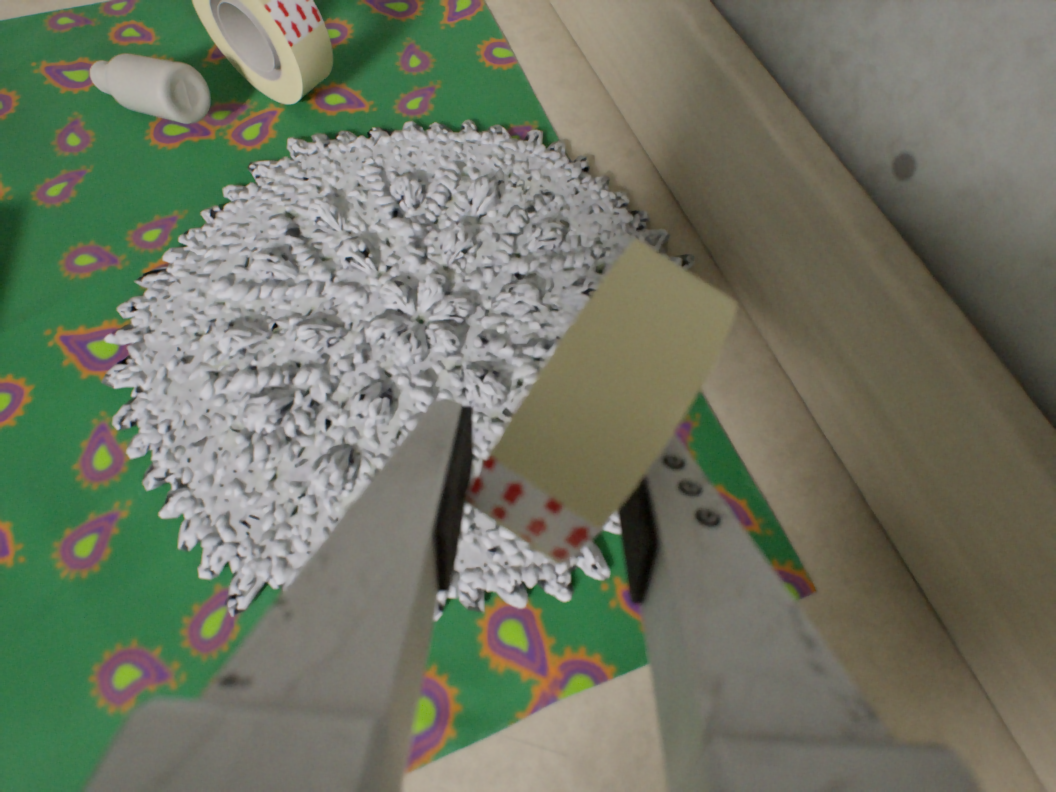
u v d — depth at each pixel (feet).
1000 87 0.401
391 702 0.186
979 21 0.399
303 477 0.575
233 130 0.784
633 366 0.239
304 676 0.190
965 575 0.501
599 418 0.238
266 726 0.167
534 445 0.246
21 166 0.746
